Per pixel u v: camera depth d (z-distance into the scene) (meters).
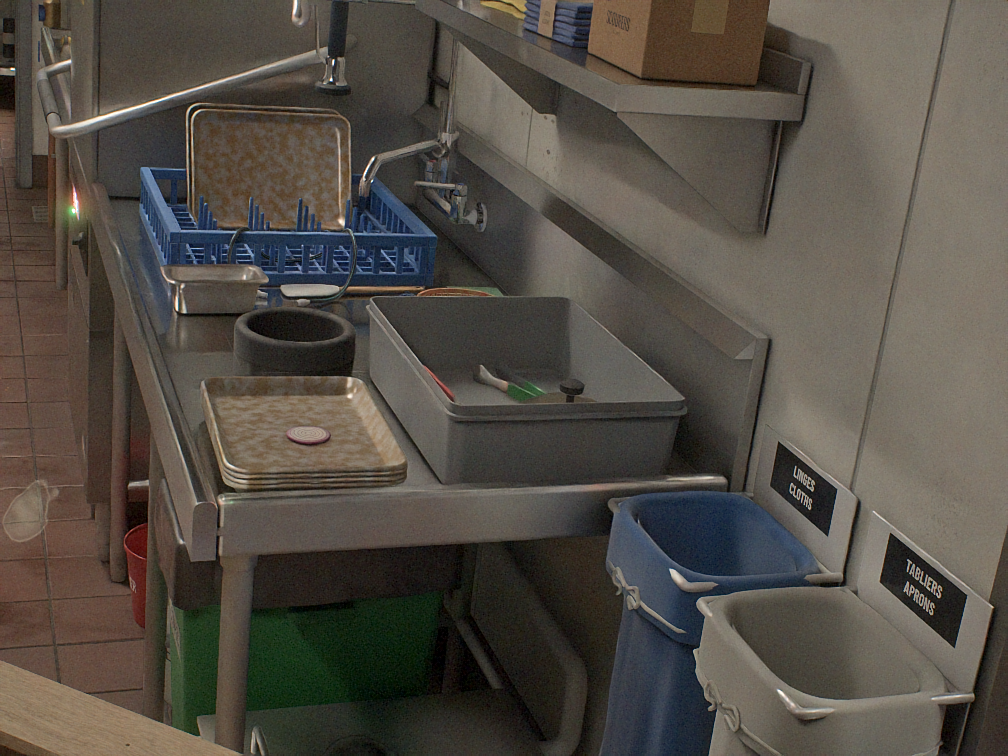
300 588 2.433
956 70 1.598
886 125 1.720
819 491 1.848
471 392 2.322
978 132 1.565
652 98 1.803
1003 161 1.528
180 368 2.295
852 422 1.796
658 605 1.790
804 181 1.890
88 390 3.347
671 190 2.247
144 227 3.020
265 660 2.487
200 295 2.526
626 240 2.372
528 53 2.064
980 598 1.557
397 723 2.433
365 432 2.076
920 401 1.667
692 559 1.992
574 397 2.113
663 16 1.815
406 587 2.495
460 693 2.538
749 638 1.726
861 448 1.784
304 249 2.741
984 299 1.560
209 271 2.598
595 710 2.553
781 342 1.950
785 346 1.941
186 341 2.412
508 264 2.854
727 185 1.946
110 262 2.767
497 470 1.975
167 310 2.547
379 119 3.338
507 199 2.853
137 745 1.504
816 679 1.764
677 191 2.228
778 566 1.878
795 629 1.745
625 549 1.864
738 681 1.596
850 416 1.800
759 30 1.858
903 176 1.691
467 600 2.954
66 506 3.798
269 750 2.325
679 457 2.174
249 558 1.877
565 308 2.424
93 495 3.440
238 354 2.374
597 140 2.508
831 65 1.827
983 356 1.563
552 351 2.446
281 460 1.956
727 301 2.087
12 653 3.132
